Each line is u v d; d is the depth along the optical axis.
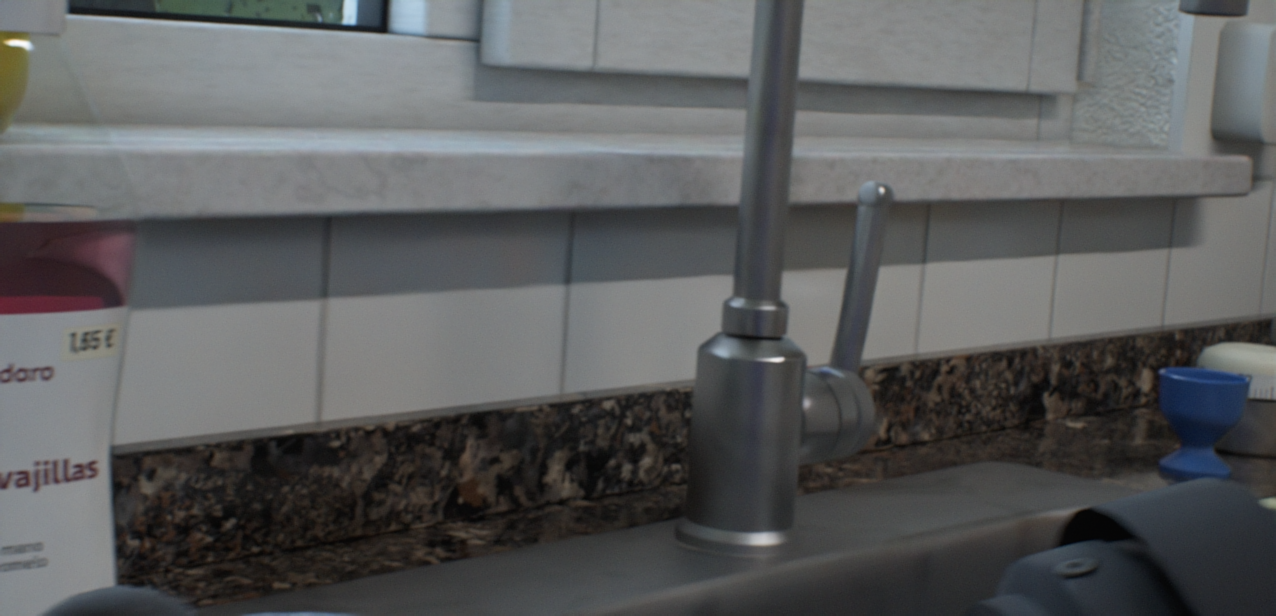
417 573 0.838
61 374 0.505
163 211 0.780
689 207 1.006
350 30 1.033
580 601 0.814
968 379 1.246
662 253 1.055
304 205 0.830
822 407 0.933
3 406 0.496
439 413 0.936
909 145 1.237
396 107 1.024
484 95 1.067
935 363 1.217
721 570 0.877
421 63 1.032
